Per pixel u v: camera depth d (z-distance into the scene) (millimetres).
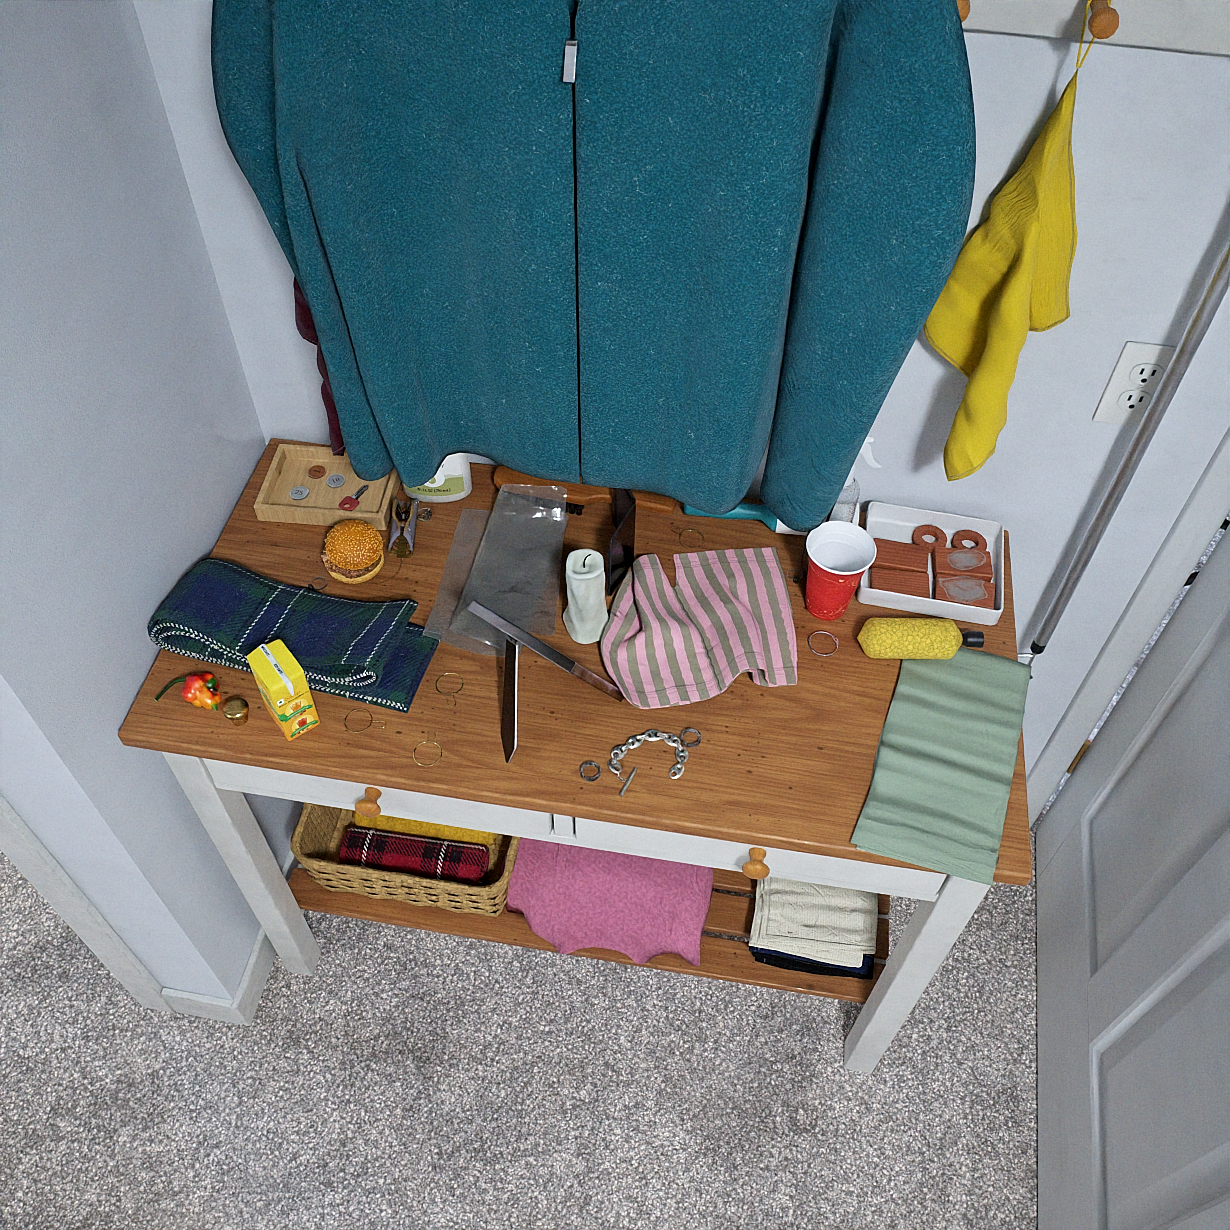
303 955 1785
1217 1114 1152
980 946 1889
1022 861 1159
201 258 1330
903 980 1460
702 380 1092
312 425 1542
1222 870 1241
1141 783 1548
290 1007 1816
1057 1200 1556
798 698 1284
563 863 1719
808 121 892
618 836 1288
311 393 1495
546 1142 1692
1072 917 1725
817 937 1651
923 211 893
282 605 1310
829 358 1036
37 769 1210
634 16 849
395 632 1254
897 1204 1640
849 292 978
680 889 1697
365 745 1241
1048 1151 1631
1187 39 963
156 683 1290
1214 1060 1182
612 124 920
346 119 943
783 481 1178
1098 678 1653
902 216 905
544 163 956
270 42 948
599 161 947
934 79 826
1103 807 1711
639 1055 1774
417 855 1730
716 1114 1719
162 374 1279
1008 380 1152
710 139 911
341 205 986
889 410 1355
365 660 1221
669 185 954
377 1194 1644
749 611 1356
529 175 968
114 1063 1757
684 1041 1788
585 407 1158
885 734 1249
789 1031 1799
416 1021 1805
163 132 1207
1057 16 967
